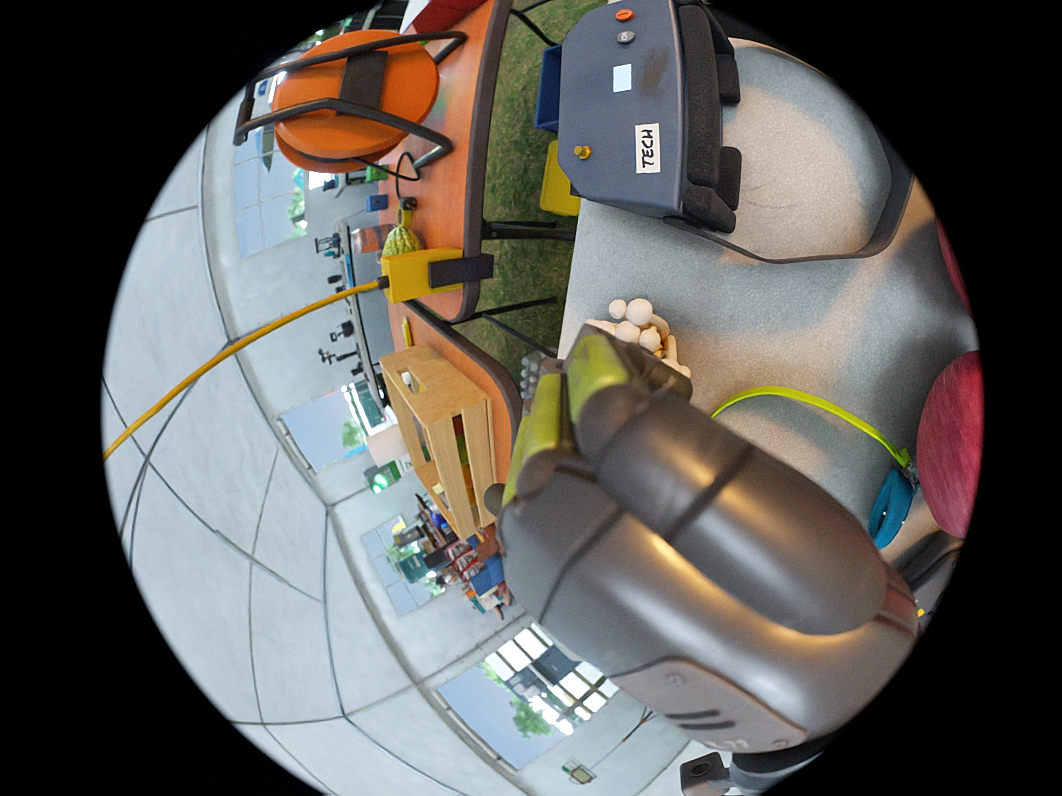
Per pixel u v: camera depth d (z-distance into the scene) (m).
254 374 1.915
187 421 0.958
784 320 0.131
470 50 0.154
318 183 1.334
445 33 0.110
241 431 1.752
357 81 0.118
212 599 0.688
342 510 3.513
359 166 0.274
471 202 0.322
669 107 0.067
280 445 2.494
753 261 0.131
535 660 2.992
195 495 0.925
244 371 1.803
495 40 0.136
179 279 0.666
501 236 0.526
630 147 0.094
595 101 0.087
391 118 0.187
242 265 1.307
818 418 0.130
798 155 0.067
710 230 0.135
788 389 0.138
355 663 1.926
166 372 0.697
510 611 2.886
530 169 0.996
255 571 1.405
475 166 0.287
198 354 1.100
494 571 0.941
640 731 1.623
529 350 1.559
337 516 3.415
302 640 1.574
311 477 3.038
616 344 0.065
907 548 0.063
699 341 0.186
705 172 0.080
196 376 0.133
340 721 1.159
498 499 0.120
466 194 0.313
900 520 0.060
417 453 0.788
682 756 1.155
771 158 0.083
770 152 0.080
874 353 0.085
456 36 0.124
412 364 0.552
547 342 1.420
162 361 0.640
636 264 0.198
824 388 0.122
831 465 0.128
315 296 2.098
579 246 0.229
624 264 0.206
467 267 0.383
